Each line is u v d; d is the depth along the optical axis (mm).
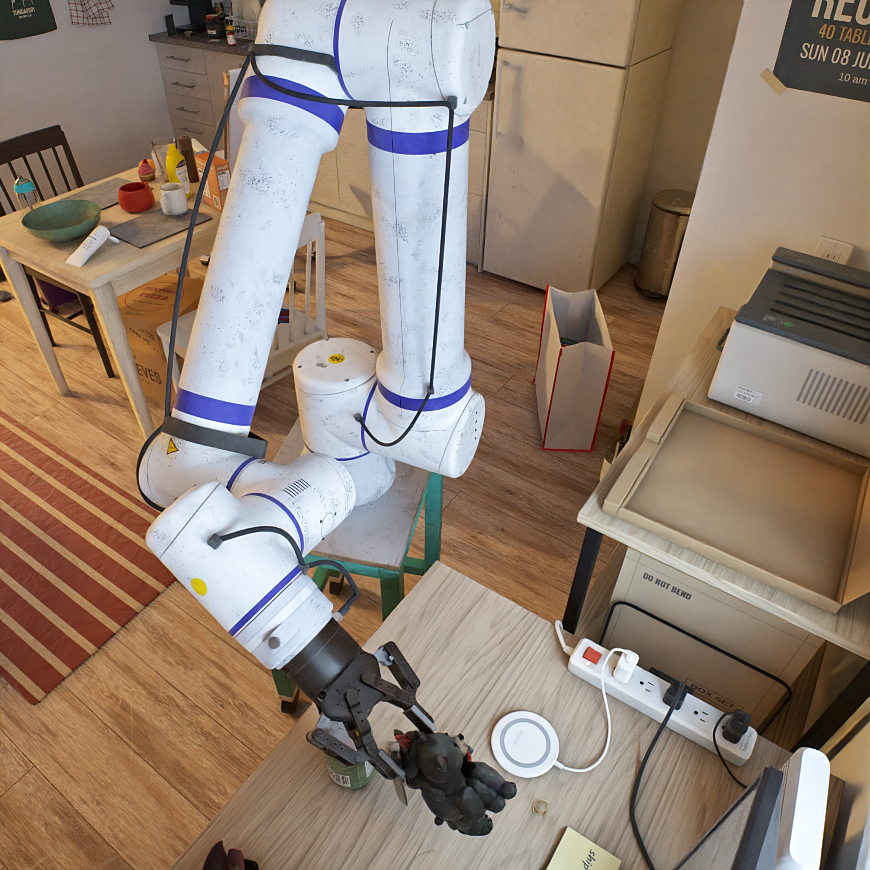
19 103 3480
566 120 2786
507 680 1009
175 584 2012
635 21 2447
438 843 835
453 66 702
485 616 1095
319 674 665
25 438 2489
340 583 1985
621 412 2674
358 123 3457
